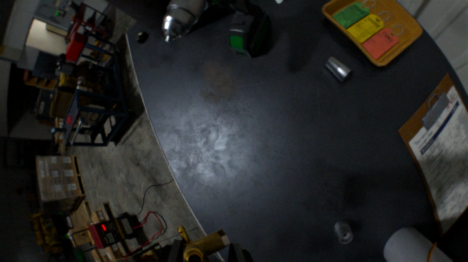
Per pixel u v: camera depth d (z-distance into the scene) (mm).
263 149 327
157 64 452
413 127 221
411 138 221
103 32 2293
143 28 511
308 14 309
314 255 271
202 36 401
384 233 224
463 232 108
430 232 174
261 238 313
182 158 391
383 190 239
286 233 297
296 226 292
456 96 169
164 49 448
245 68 352
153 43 473
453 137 173
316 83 300
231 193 343
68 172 2382
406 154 226
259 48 337
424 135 208
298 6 318
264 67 337
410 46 222
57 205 2016
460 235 111
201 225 363
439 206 173
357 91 271
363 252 235
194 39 409
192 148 383
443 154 184
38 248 3568
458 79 165
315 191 287
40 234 2286
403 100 233
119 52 2216
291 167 306
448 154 177
